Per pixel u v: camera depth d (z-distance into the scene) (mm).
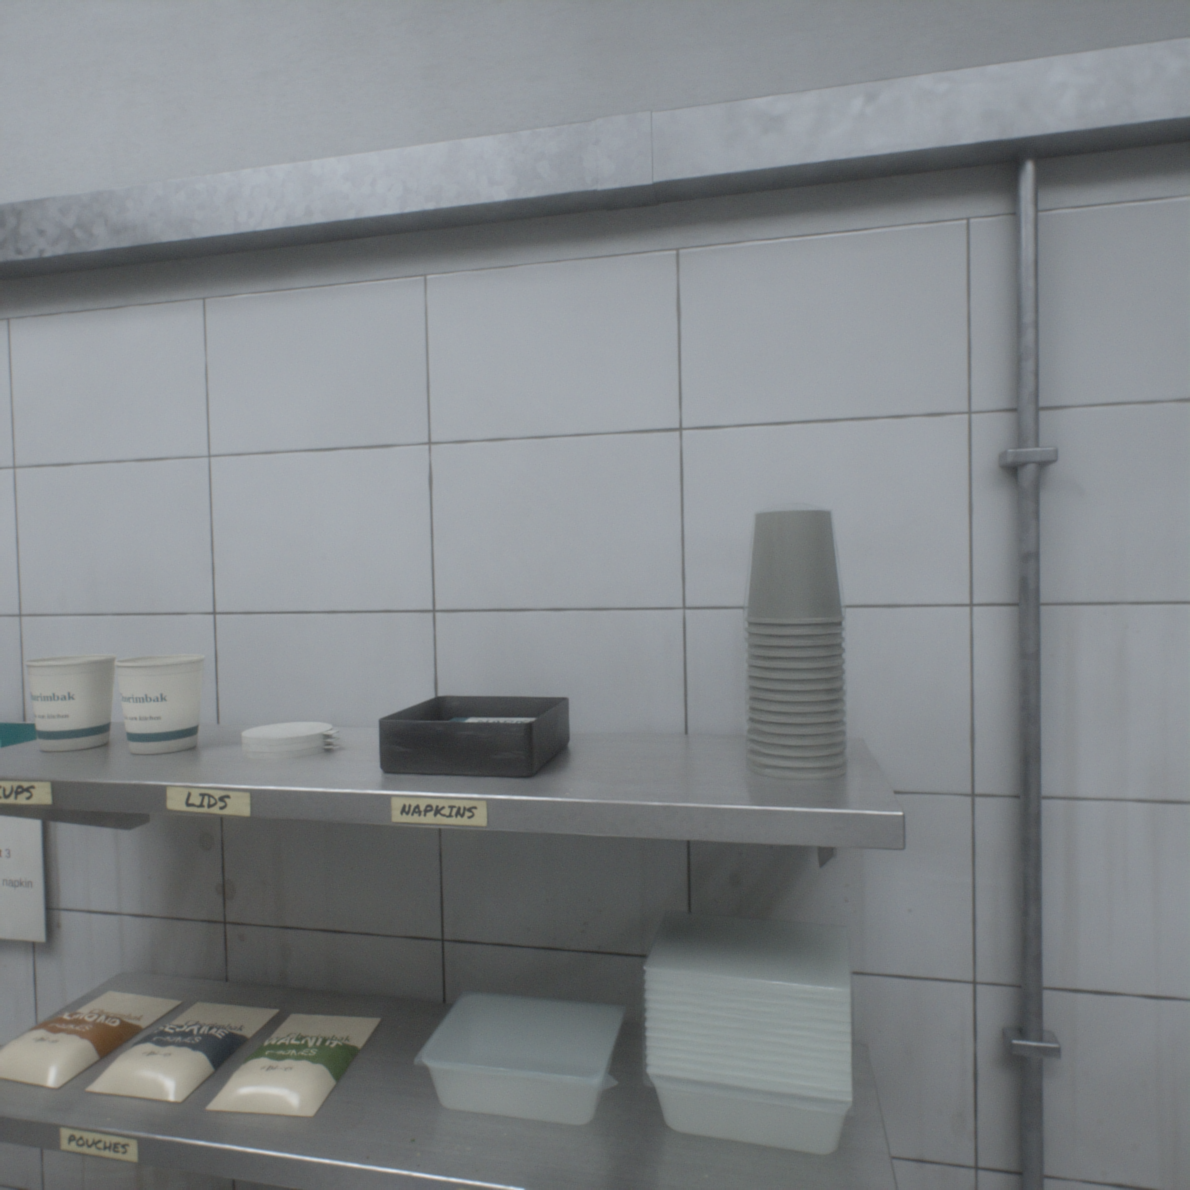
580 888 948
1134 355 811
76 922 1099
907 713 866
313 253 995
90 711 891
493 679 963
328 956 1020
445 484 968
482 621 964
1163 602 812
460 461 963
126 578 1066
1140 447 812
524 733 722
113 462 1064
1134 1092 831
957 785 858
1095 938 834
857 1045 870
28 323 1086
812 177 850
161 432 1048
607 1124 754
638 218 910
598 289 922
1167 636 812
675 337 906
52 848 1104
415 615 982
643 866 932
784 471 885
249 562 1027
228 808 723
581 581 937
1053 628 834
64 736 878
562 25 922
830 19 861
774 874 901
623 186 862
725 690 906
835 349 870
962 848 859
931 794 864
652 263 908
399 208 917
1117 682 823
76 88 1059
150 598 1059
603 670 935
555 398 937
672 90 898
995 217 833
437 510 971
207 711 1046
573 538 937
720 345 896
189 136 1026
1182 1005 819
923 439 854
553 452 939
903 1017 877
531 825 665
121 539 1065
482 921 975
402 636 986
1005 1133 858
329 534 1002
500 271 946
